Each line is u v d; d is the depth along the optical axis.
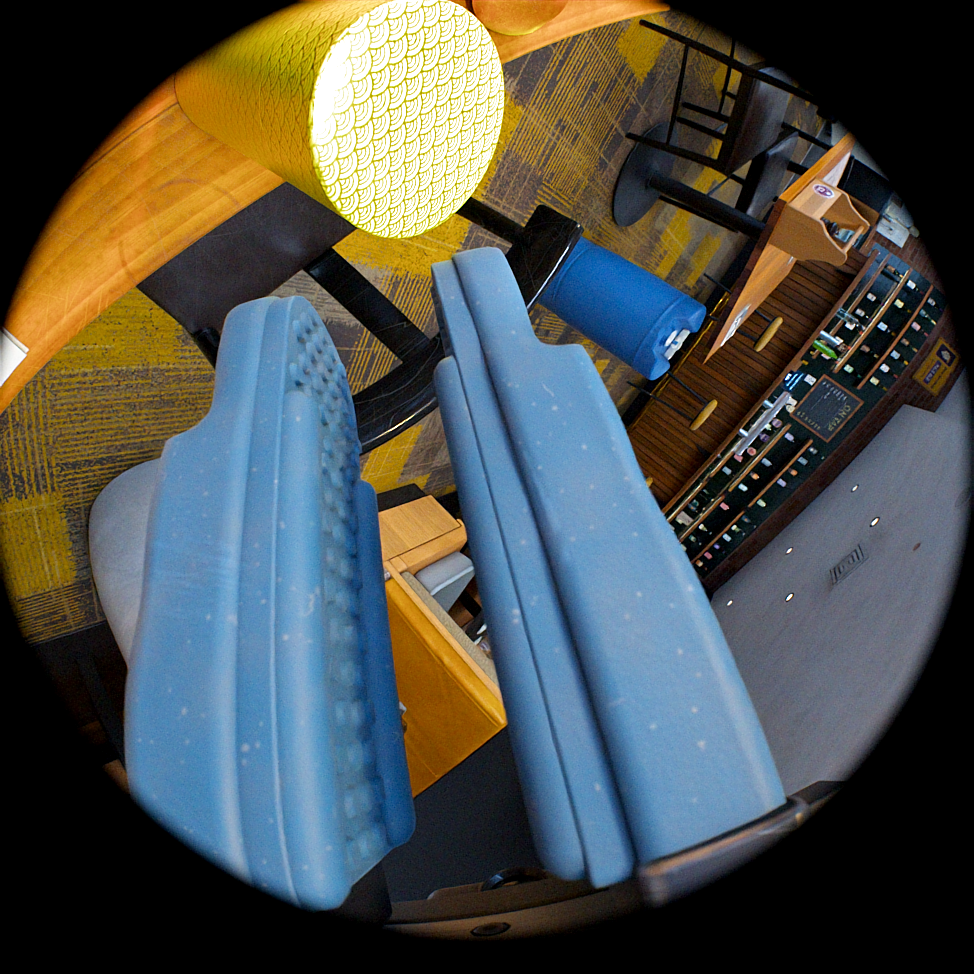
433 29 0.107
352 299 0.580
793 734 2.302
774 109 1.288
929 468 3.142
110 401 0.923
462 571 2.056
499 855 2.641
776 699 2.812
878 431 5.218
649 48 1.318
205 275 0.496
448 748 1.648
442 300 0.053
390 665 0.053
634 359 1.652
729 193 2.770
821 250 1.161
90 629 1.289
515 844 2.744
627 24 1.173
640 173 1.803
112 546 0.922
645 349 1.587
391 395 0.534
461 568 2.072
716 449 4.145
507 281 0.053
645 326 1.559
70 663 1.295
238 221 0.481
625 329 1.609
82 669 1.294
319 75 0.099
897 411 5.037
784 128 1.678
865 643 2.361
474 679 1.542
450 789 2.897
